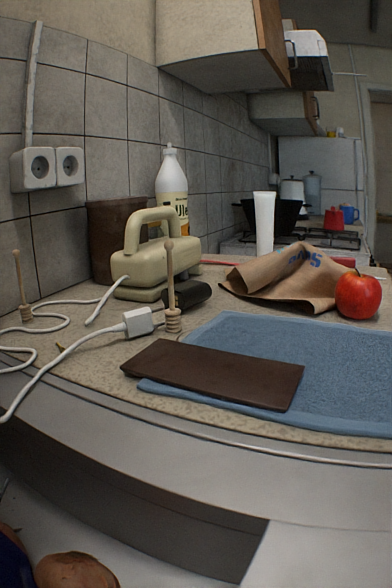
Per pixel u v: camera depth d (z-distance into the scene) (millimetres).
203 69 797
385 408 224
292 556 124
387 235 4248
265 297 508
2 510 266
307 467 190
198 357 318
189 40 687
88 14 479
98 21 514
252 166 1633
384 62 1915
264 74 829
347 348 328
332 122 2366
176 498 180
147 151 790
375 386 256
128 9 585
